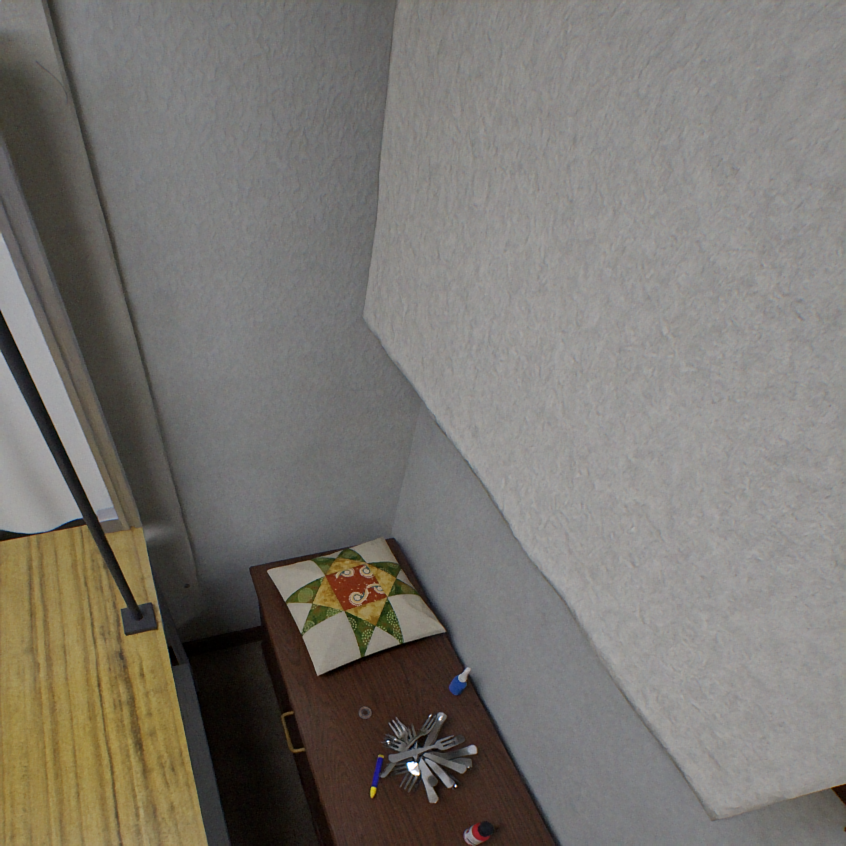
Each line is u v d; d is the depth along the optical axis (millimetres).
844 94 244
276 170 754
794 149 262
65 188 688
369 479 1339
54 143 650
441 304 592
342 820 1032
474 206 499
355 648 1168
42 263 635
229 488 1234
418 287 632
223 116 691
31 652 879
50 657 875
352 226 842
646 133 327
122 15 596
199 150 713
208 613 1641
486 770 1095
